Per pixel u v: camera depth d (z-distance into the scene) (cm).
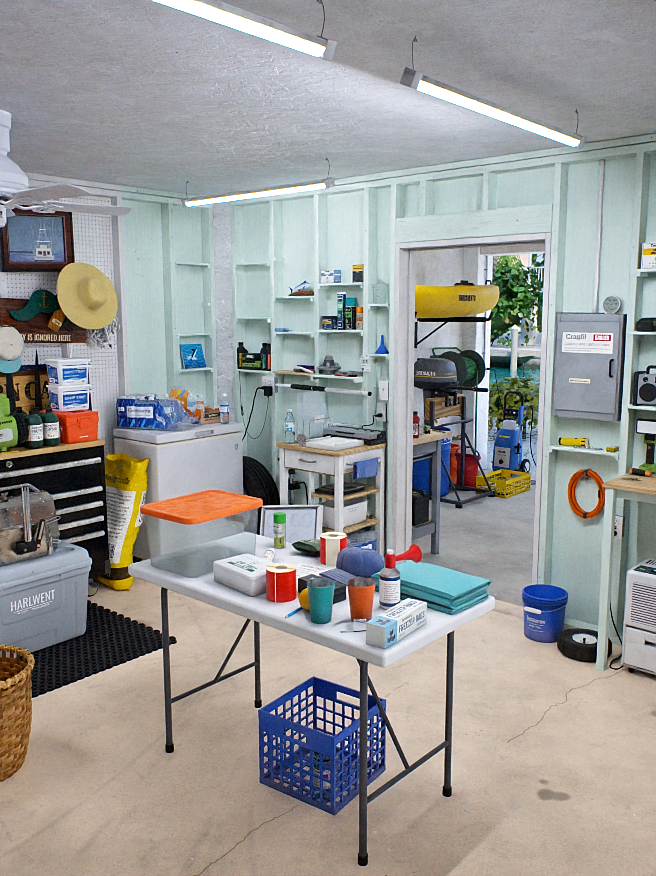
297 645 406.3
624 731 322.7
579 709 340.6
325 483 521.4
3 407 421.8
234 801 277.3
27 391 474.9
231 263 562.4
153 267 548.1
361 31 231.9
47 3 210.2
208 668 380.4
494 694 354.0
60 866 245.0
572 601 429.7
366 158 425.7
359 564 279.0
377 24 226.2
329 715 336.0
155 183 507.6
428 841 256.2
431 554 557.2
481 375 792.8
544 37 237.3
